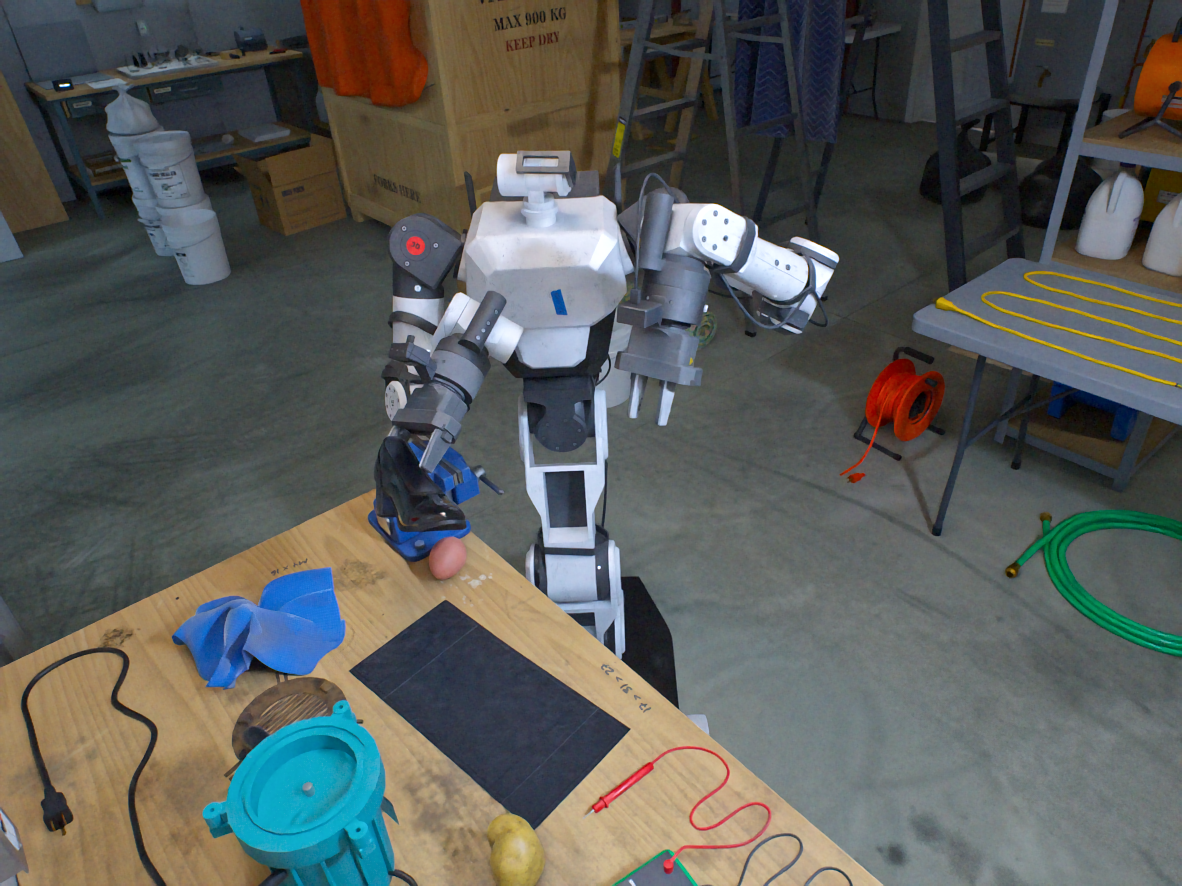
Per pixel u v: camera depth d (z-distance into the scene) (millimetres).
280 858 803
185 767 1100
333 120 5298
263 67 6954
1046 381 3465
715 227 1047
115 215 6056
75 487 3216
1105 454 2882
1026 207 4840
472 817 1018
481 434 3368
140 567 2804
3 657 1601
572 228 1373
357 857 865
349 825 816
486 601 1325
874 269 4510
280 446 3377
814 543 2719
